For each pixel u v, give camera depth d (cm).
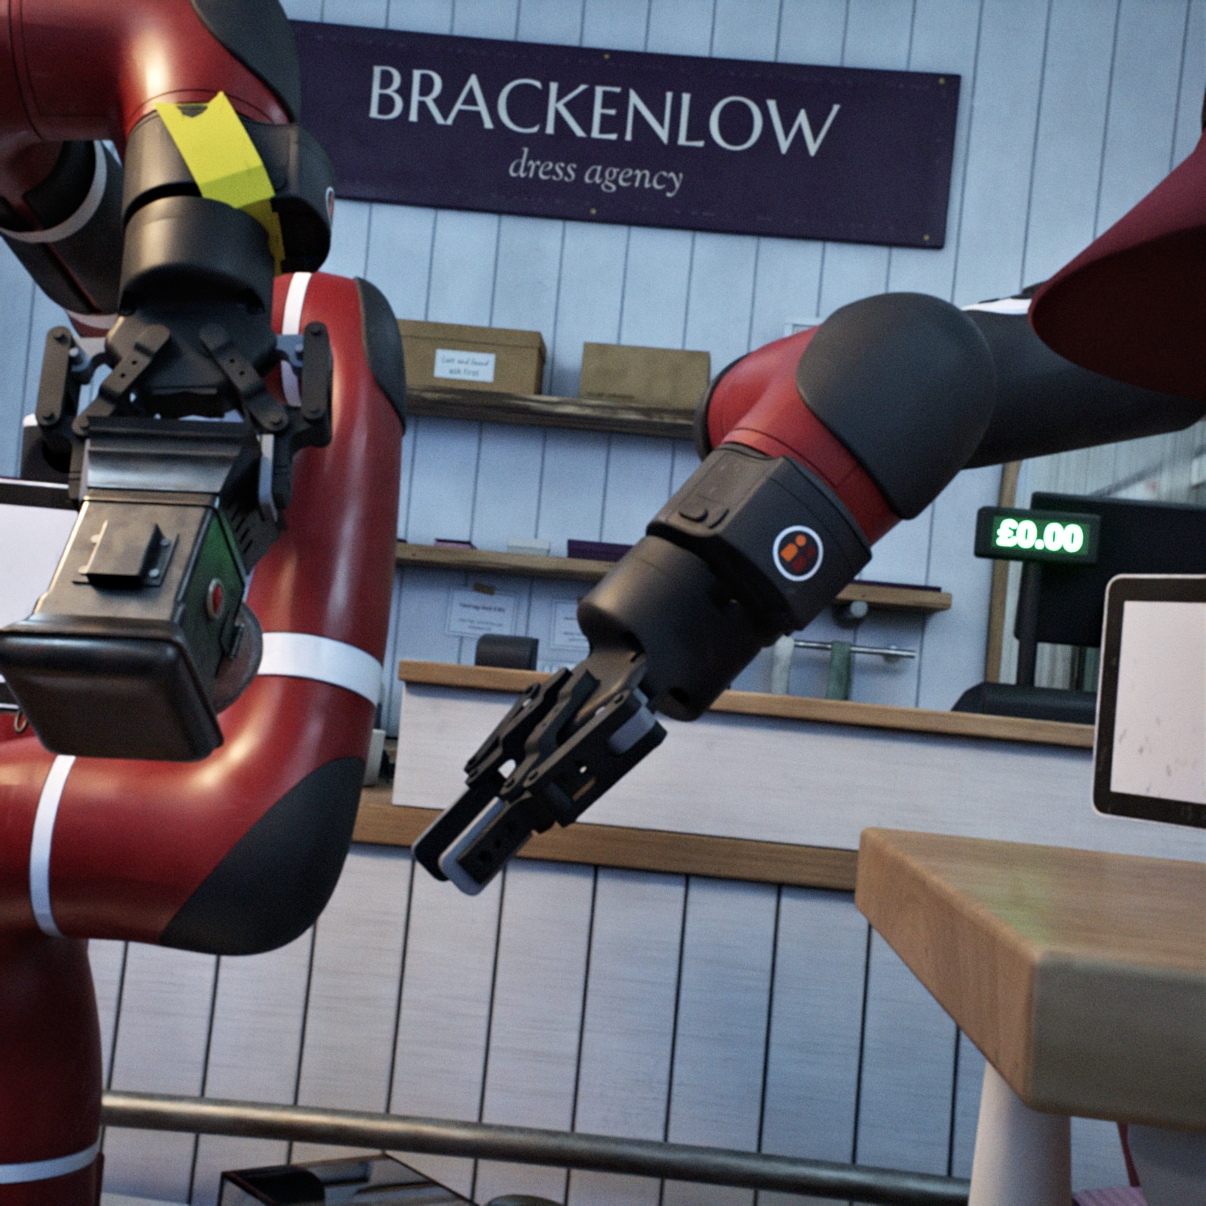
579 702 77.3
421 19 389.4
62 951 129.5
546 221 386.5
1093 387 100.5
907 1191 171.3
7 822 119.1
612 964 182.6
